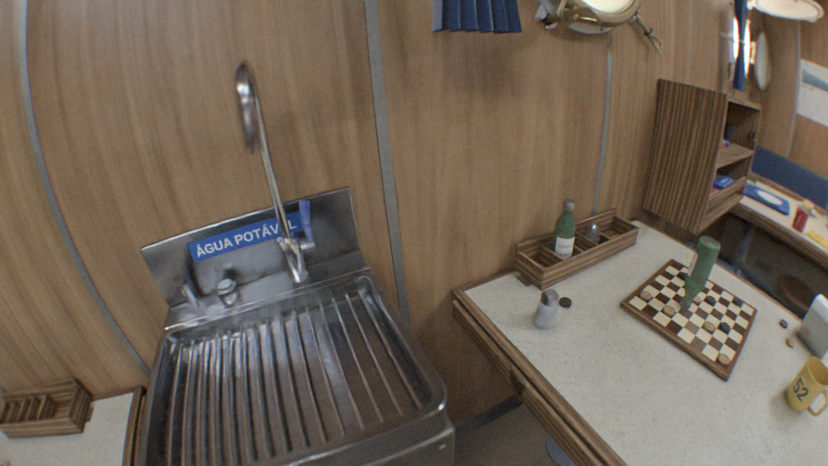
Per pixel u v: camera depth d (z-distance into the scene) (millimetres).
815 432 221
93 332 404
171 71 329
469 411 1079
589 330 592
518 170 681
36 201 269
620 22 542
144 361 483
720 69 944
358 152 518
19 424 236
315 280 513
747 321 499
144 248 403
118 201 362
